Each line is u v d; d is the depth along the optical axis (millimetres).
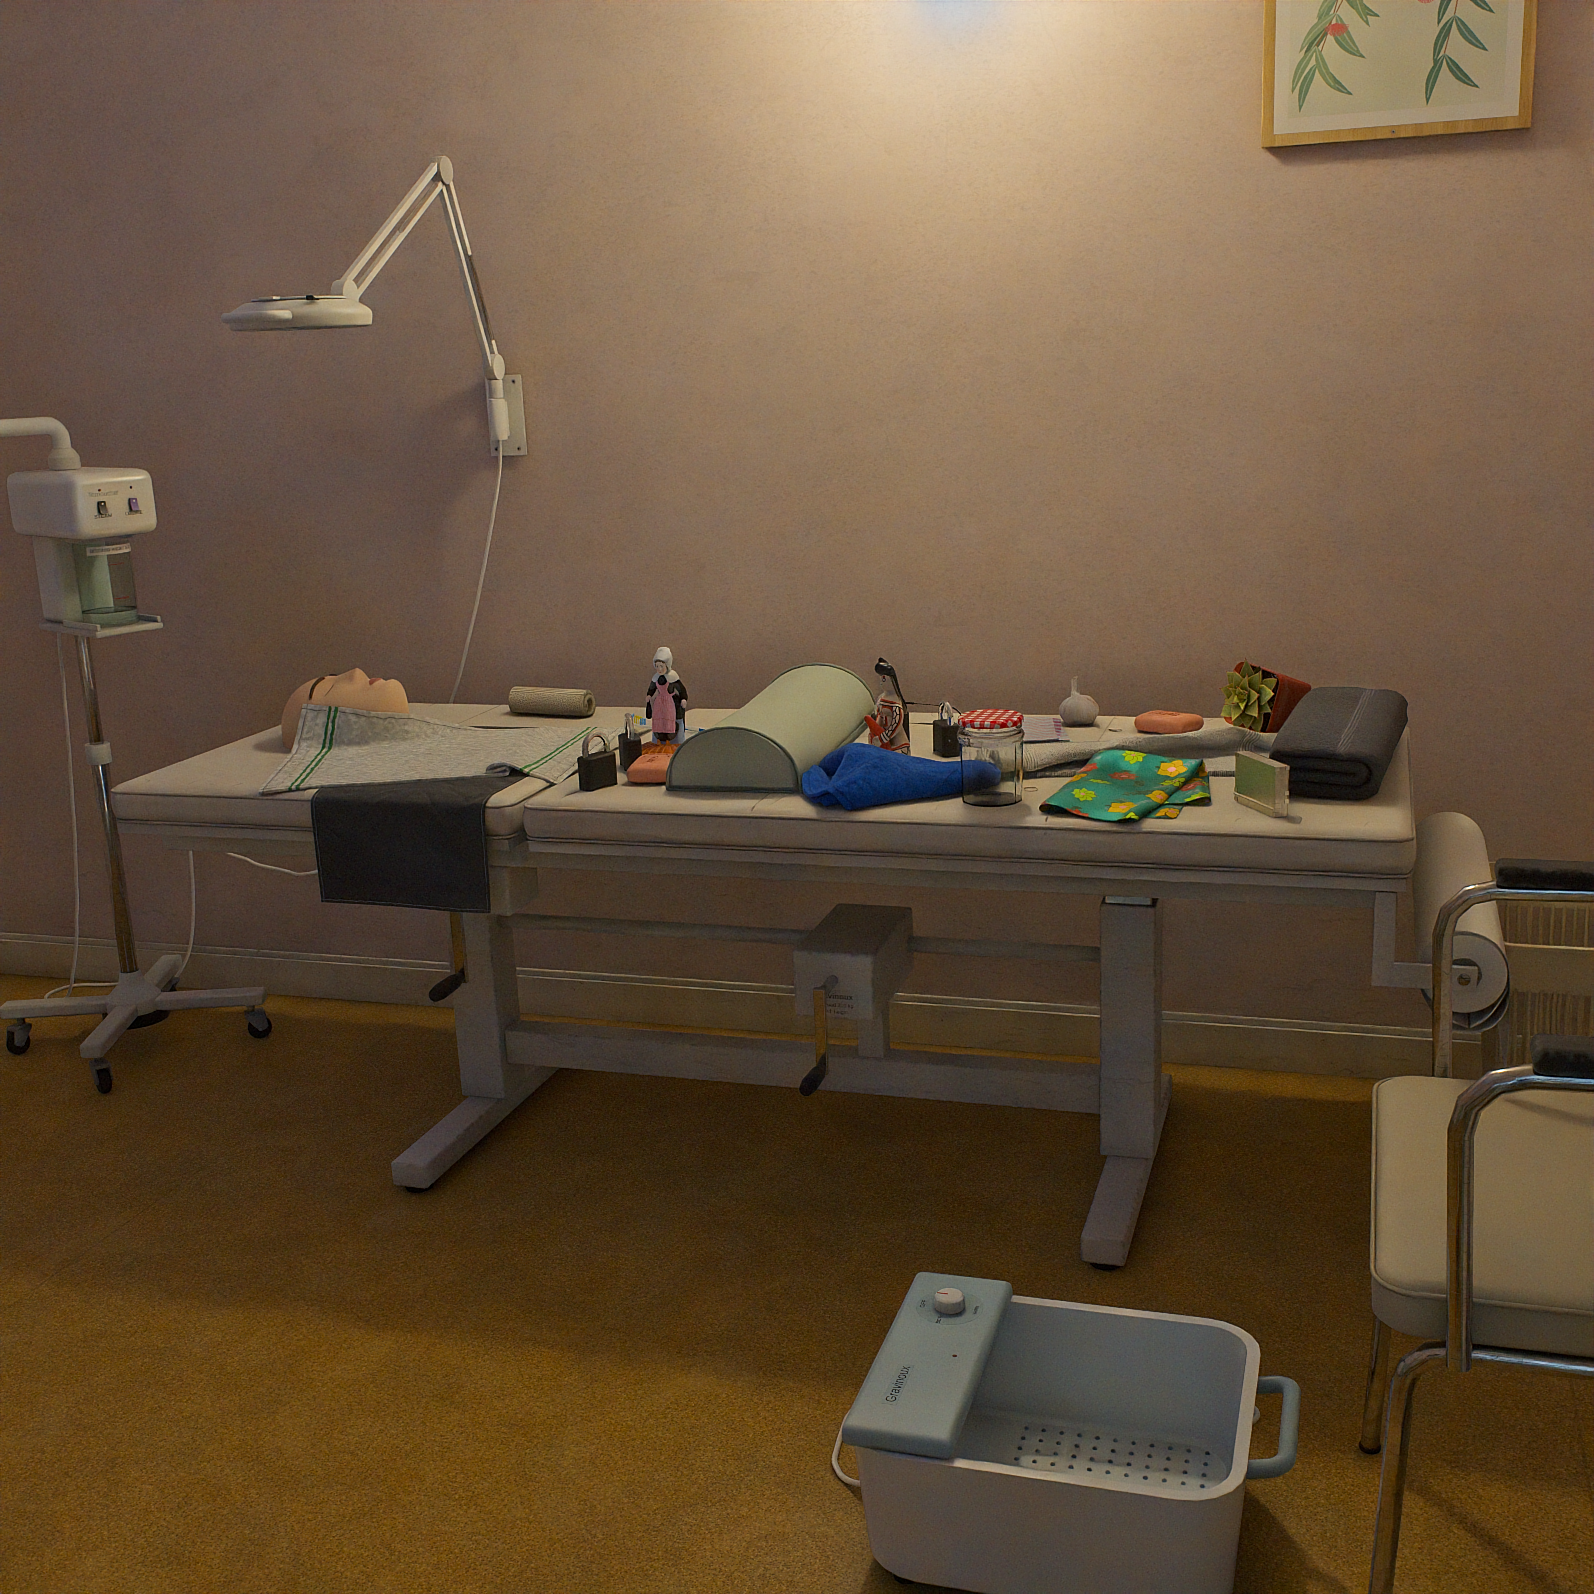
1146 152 2757
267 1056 3318
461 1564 1891
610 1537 1923
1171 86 2723
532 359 3147
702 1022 3360
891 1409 1797
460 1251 2557
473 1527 1950
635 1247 2545
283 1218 2681
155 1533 1965
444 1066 3232
